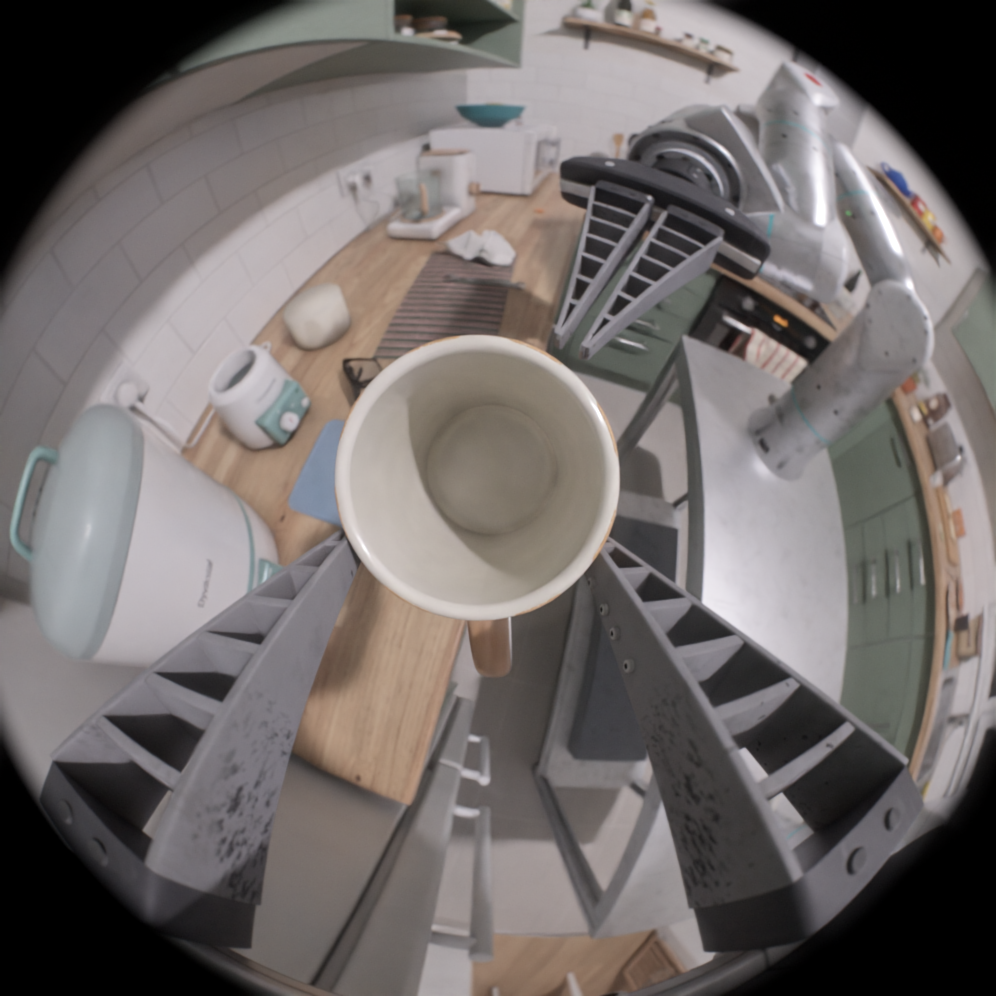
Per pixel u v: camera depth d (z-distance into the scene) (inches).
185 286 12.22
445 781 16.42
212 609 9.37
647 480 57.65
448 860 33.29
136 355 10.75
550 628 48.51
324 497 16.55
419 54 6.91
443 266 24.28
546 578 3.78
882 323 6.47
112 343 8.40
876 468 34.63
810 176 3.86
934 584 16.82
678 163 4.50
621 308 5.28
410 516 5.33
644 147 5.25
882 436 32.82
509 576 4.46
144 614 6.03
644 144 5.13
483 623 4.36
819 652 14.07
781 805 10.15
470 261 24.64
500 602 3.71
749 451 19.04
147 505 6.36
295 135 11.38
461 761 20.59
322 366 19.94
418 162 21.70
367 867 6.50
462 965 14.12
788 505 17.73
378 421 3.85
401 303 22.21
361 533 3.64
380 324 21.41
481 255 24.40
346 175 19.76
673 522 48.70
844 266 5.16
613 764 35.97
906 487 26.28
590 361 58.33
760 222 6.65
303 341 19.51
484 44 10.43
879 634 26.77
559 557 4.02
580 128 29.53
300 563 3.18
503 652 4.51
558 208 31.18
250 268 17.18
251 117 6.36
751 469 18.53
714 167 4.34
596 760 33.13
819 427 13.87
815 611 15.10
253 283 18.37
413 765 12.21
